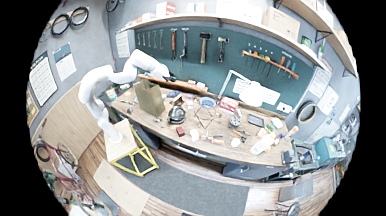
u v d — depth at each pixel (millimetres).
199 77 1100
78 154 790
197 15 522
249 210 638
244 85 950
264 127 875
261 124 907
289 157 482
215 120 939
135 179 997
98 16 607
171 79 573
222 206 783
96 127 1379
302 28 283
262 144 543
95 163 925
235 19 456
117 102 1033
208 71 1014
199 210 751
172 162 1342
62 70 409
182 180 1123
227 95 1108
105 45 1131
